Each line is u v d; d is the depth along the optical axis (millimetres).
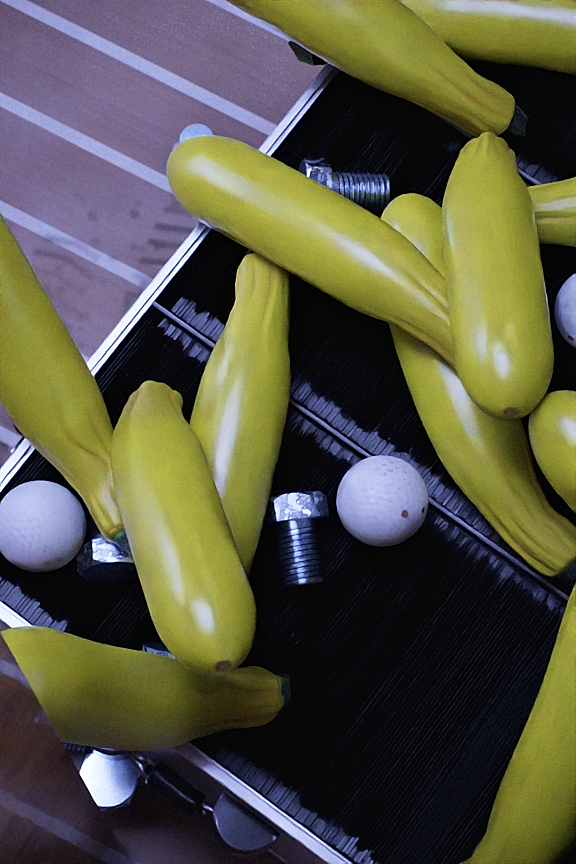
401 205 1100
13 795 805
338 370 1122
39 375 1030
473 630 1089
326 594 1093
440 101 1113
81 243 1291
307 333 1127
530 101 1162
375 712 1079
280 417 1065
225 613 940
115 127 1310
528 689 1080
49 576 1092
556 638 989
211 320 1127
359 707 1079
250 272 1096
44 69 1318
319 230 1060
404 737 1073
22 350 1026
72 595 1089
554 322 1132
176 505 976
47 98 1314
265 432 1055
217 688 1027
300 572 1069
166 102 1315
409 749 1074
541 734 982
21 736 758
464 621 1091
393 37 1096
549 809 982
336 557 1090
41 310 1030
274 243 1073
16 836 863
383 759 1073
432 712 1076
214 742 1073
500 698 1075
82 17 1327
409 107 1159
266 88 1319
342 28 1095
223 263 1134
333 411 1117
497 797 1003
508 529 1070
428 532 1102
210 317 1128
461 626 1130
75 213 1296
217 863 1202
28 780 822
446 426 1070
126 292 1284
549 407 997
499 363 985
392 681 1083
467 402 1067
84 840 1085
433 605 1093
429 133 1157
